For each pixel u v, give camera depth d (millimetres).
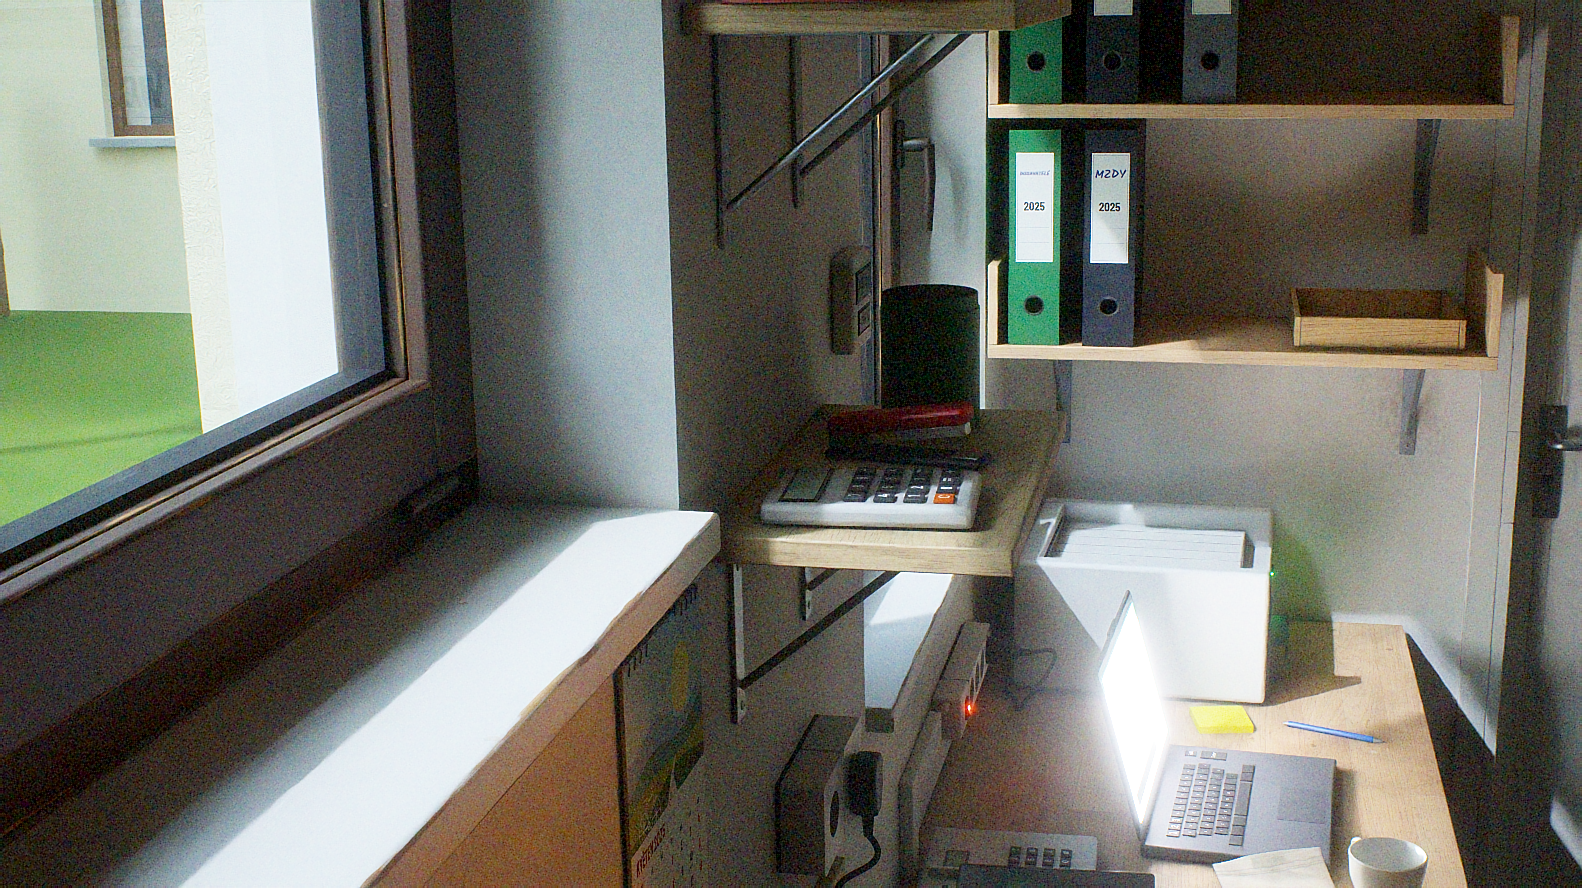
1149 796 2373
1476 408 2983
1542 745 3174
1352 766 2537
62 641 793
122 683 841
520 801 993
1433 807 2406
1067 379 3112
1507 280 2915
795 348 1599
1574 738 3159
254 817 806
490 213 1248
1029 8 1251
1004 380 3141
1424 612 3078
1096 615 2773
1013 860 2215
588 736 1099
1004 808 2436
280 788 836
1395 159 2920
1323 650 2973
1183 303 3046
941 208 2844
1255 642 2722
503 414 1281
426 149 1141
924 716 2397
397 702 934
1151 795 2386
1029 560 2785
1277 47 2920
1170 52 2957
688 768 1292
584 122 1219
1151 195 3016
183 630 888
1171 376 3078
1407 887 2112
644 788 1193
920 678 2353
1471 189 2906
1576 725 3153
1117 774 2531
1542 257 2988
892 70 1294
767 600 1530
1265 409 3057
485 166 1241
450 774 848
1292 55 2917
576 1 1201
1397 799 2432
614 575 1128
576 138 1223
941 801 2461
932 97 2807
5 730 756
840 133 1754
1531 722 3169
